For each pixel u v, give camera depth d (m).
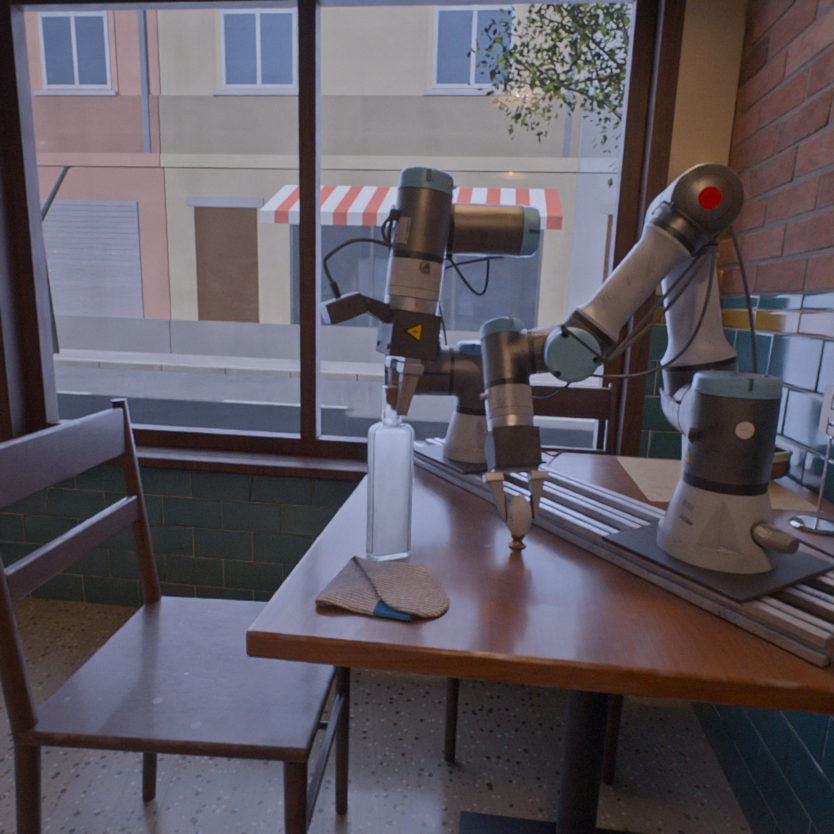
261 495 1.926
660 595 0.666
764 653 0.559
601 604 0.641
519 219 0.741
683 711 1.626
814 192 1.149
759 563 0.644
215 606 1.180
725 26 1.538
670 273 0.752
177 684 0.941
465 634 0.573
